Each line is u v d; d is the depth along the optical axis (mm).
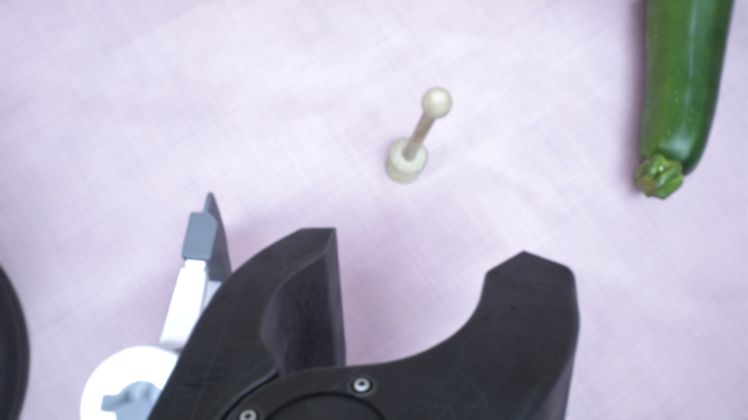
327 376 126
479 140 343
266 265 169
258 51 344
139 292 315
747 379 327
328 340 191
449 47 352
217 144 333
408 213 332
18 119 328
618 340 326
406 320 321
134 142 330
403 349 318
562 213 338
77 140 328
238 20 347
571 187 341
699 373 326
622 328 328
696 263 337
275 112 338
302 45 347
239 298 152
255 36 346
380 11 354
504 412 116
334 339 197
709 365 327
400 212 332
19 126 328
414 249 329
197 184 328
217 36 344
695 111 314
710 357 328
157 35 342
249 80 341
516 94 349
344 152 336
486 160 341
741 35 366
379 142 339
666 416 321
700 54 318
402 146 312
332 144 337
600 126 349
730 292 335
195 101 336
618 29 361
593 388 321
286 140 336
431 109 230
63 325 310
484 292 153
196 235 221
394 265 326
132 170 327
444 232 331
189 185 327
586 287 331
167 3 346
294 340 170
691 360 327
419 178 336
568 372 134
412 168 310
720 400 324
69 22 340
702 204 344
